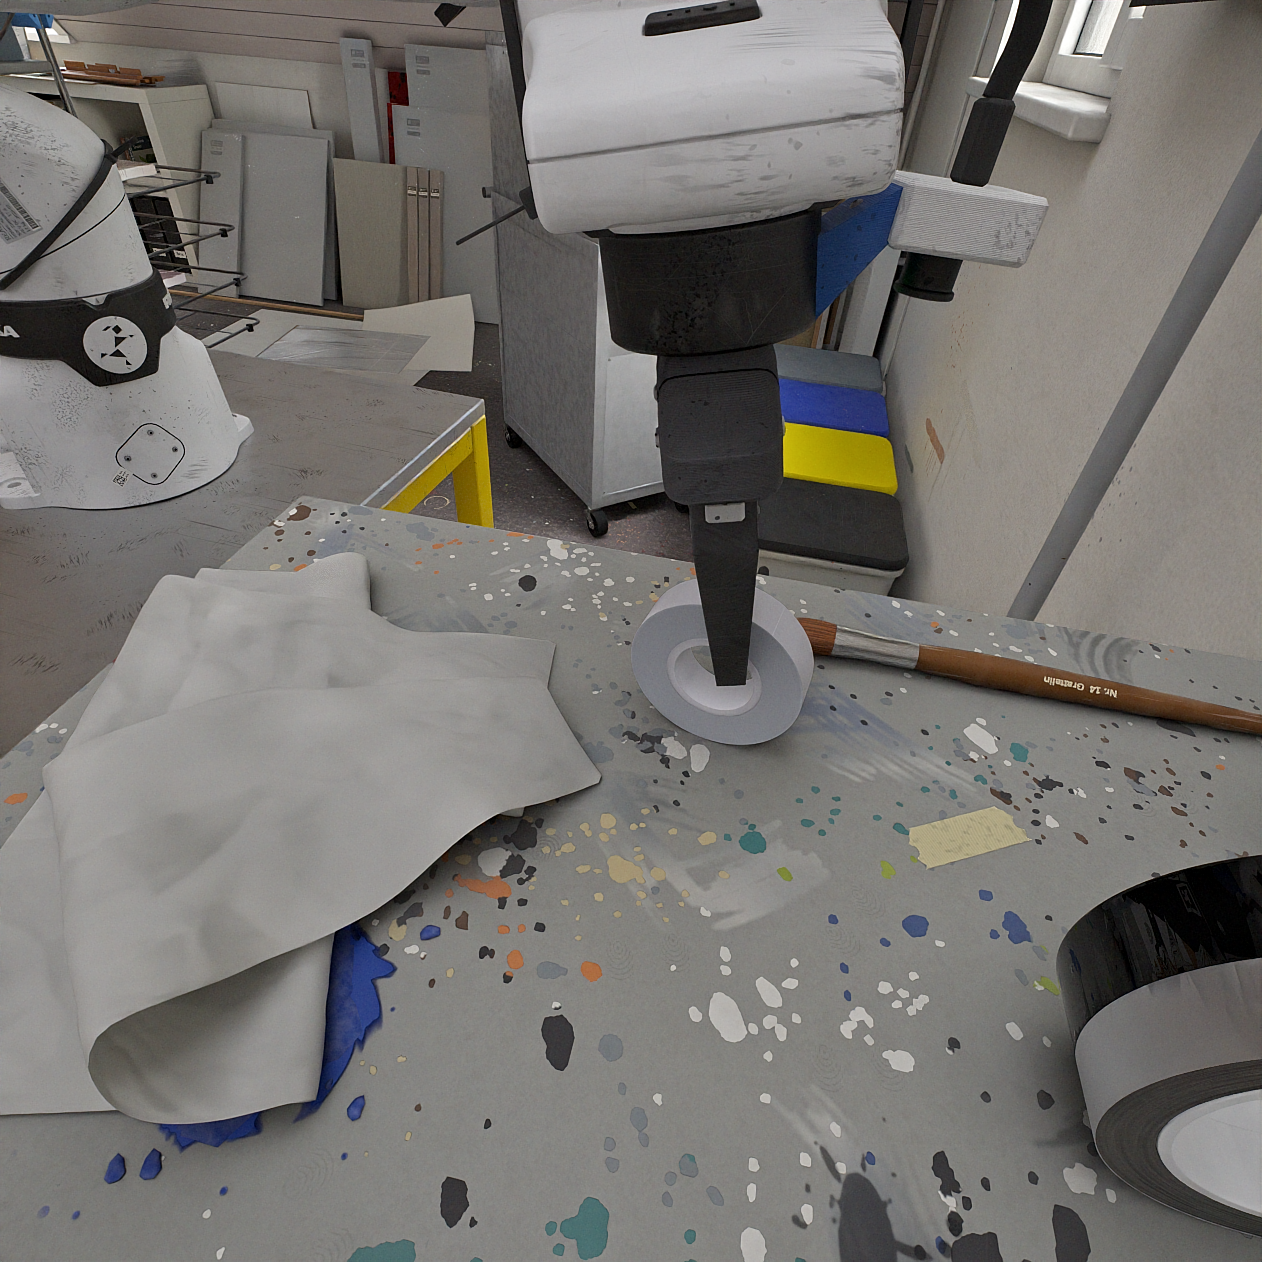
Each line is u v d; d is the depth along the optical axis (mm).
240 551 392
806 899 255
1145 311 703
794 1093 208
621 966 233
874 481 1502
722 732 302
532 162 123
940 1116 206
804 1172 194
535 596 377
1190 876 171
